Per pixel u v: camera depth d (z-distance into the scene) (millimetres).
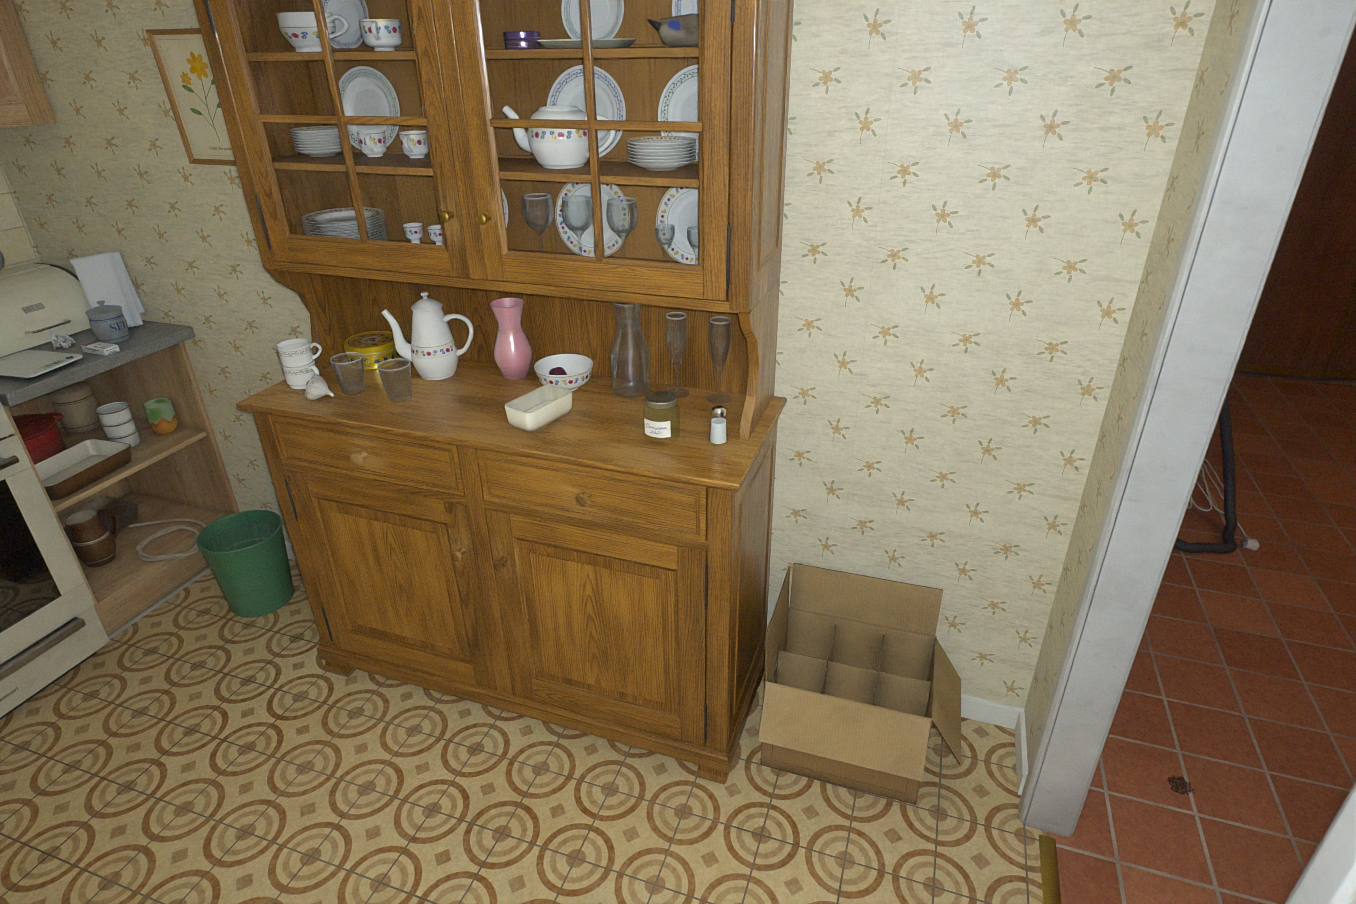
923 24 1485
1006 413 1767
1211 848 1820
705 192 1455
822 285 1776
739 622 1846
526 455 1686
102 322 2343
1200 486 3262
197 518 2847
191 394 2647
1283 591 2653
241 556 2471
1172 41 1372
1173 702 2219
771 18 1378
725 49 1332
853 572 2099
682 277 1547
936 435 1846
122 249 2479
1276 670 2325
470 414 1845
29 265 2519
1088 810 1914
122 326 2384
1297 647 2411
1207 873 1766
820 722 1865
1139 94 1422
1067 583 1807
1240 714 2177
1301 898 652
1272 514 3077
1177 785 1971
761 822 1897
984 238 1618
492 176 1587
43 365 2176
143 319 2593
